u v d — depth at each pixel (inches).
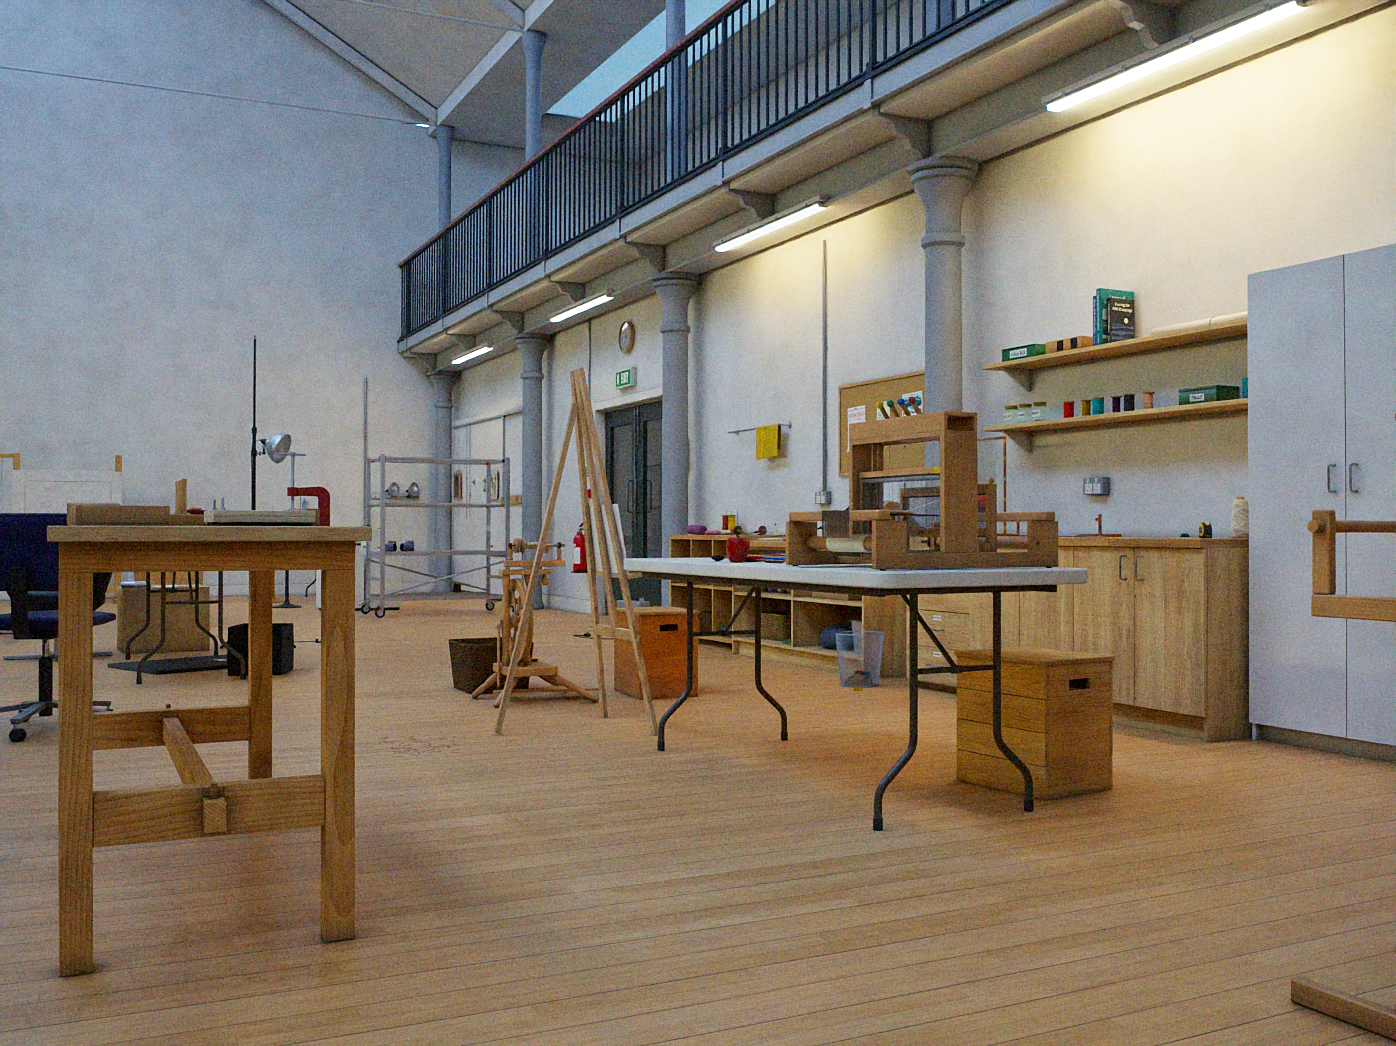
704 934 106.46
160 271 631.53
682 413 416.72
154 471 629.52
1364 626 186.18
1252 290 204.38
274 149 656.18
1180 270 240.67
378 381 678.80
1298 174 217.27
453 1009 89.51
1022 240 280.83
